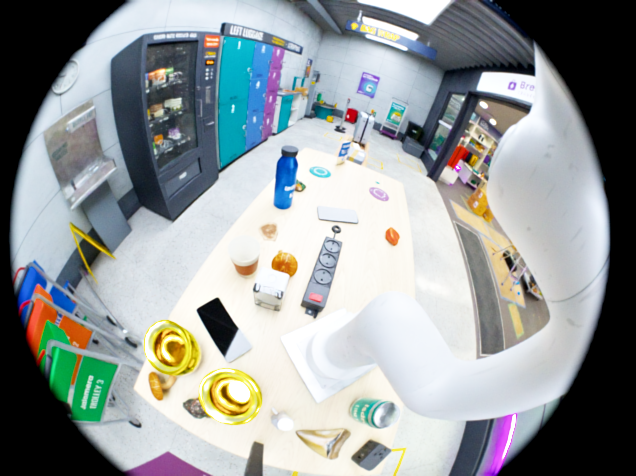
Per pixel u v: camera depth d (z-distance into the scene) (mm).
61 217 560
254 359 342
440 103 3675
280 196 610
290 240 575
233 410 243
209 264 466
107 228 1085
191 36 622
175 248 1474
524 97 651
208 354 322
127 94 628
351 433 251
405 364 140
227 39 999
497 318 1574
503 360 72
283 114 3225
